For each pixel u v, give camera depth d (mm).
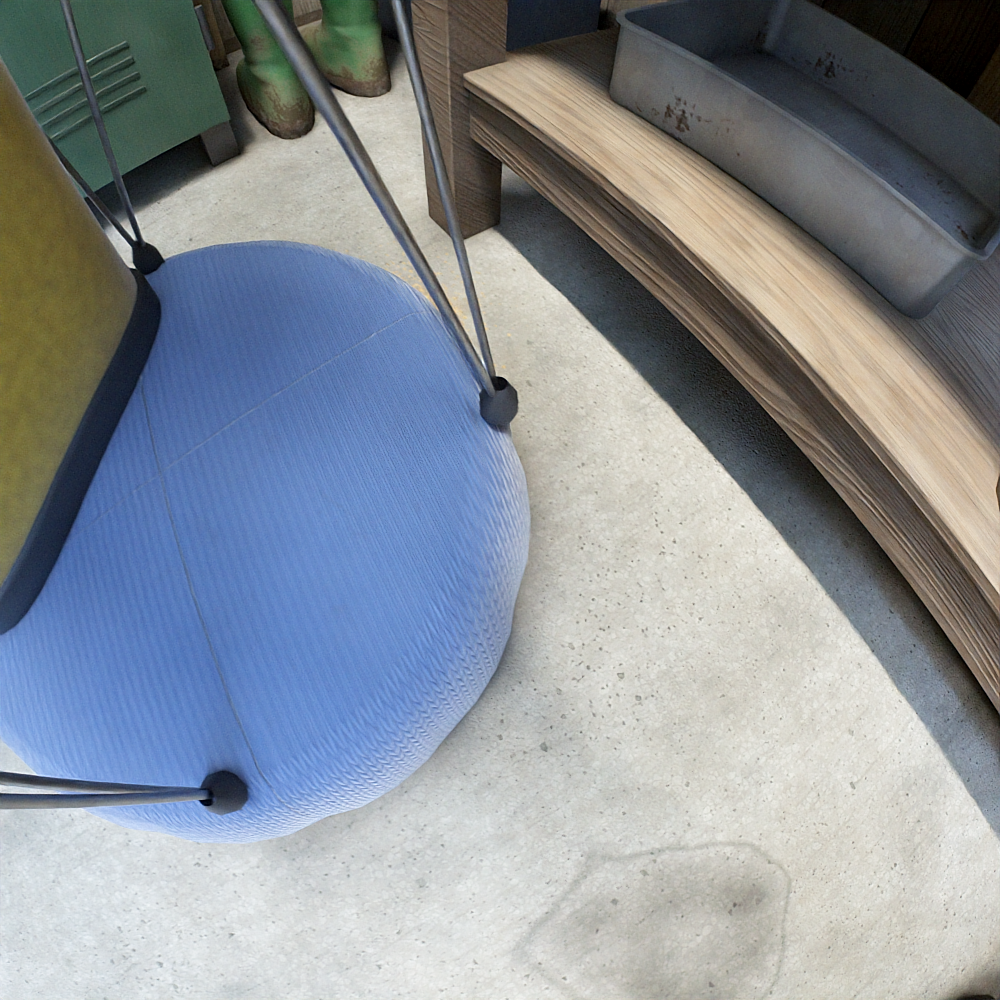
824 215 394
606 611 551
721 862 464
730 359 455
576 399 634
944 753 501
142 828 331
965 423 362
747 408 642
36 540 335
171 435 401
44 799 154
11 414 295
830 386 367
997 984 390
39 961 370
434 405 418
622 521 585
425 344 437
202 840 339
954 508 336
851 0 566
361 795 366
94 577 358
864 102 512
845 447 396
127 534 371
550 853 466
